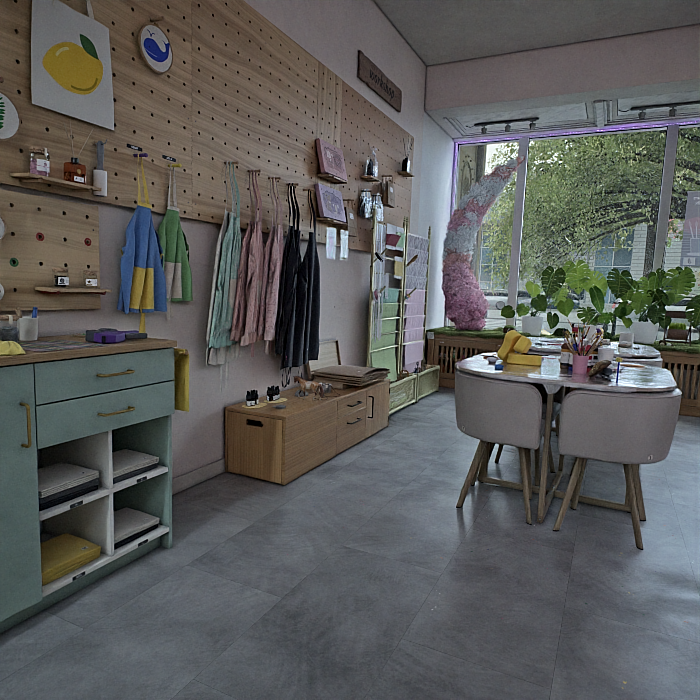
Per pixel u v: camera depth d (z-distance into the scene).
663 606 1.983
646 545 2.469
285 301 3.435
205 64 2.748
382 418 4.300
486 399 2.614
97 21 2.181
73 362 1.766
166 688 1.494
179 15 2.565
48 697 1.447
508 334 2.991
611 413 2.346
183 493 2.876
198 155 2.760
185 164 2.685
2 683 1.490
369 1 4.413
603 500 2.890
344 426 3.678
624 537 2.543
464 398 2.733
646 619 1.899
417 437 4.142
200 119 2.751
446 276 6.486
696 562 2.326
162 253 2.519
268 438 3.052
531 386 2.519
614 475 3.426
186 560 2.185
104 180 2.214
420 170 5.860
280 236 3.378
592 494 3.082
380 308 4.846
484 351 6.554
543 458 2.621
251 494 2.897
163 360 2.123
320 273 4.081
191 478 2.967
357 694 1.498
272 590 1.993
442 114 5.897
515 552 2.356
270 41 3.215
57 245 2.111
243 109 3.047
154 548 2.267
